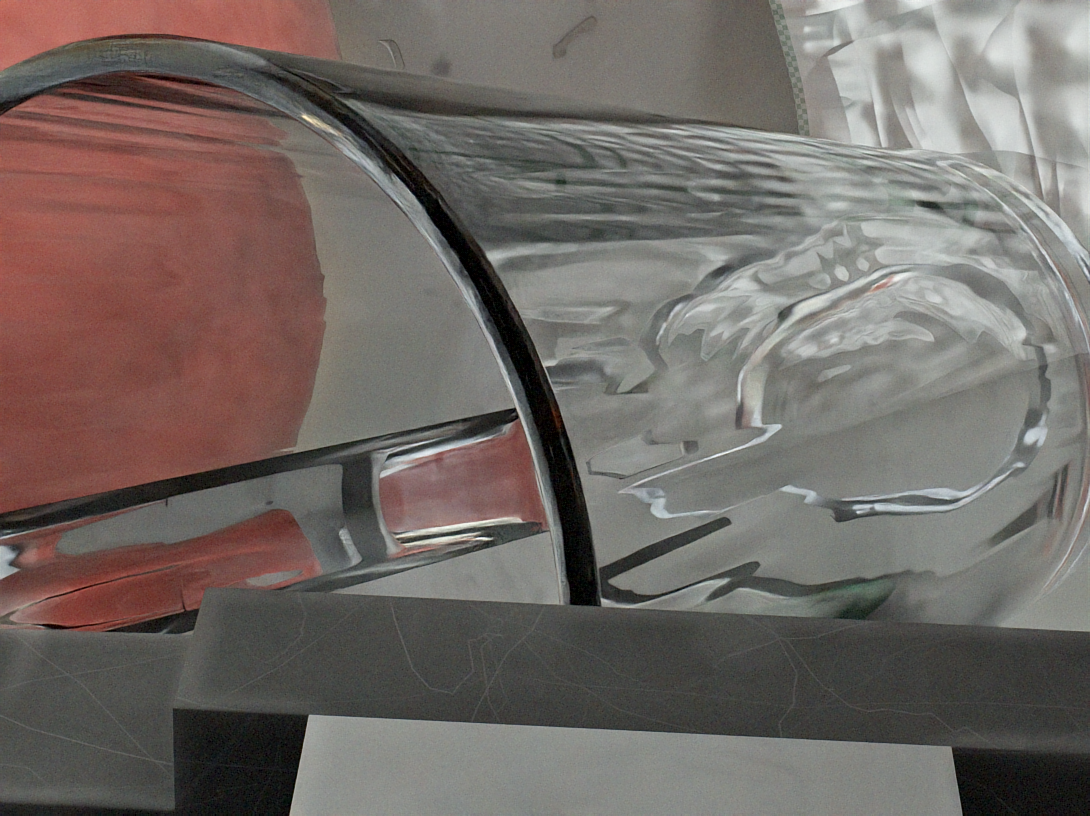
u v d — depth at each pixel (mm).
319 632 91
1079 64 358
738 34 391
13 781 89
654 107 397
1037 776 87
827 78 377
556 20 411
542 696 88
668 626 92
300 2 408
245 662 89
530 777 84
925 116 368
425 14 426
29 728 92
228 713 86
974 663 91
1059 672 91
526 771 84
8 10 355
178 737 87
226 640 90
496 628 91
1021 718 89
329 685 88
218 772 87
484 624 92
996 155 361
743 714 88
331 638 90
